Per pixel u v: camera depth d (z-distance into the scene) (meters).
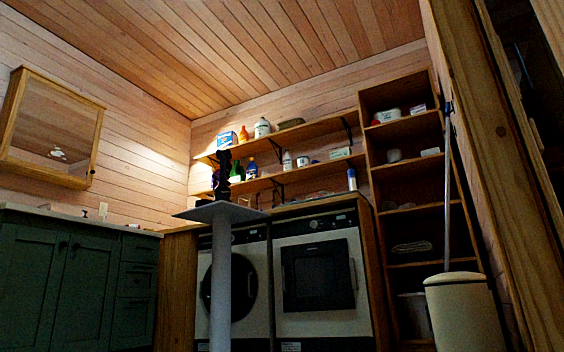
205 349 2.269
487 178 1.160
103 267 2.071
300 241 2.192
